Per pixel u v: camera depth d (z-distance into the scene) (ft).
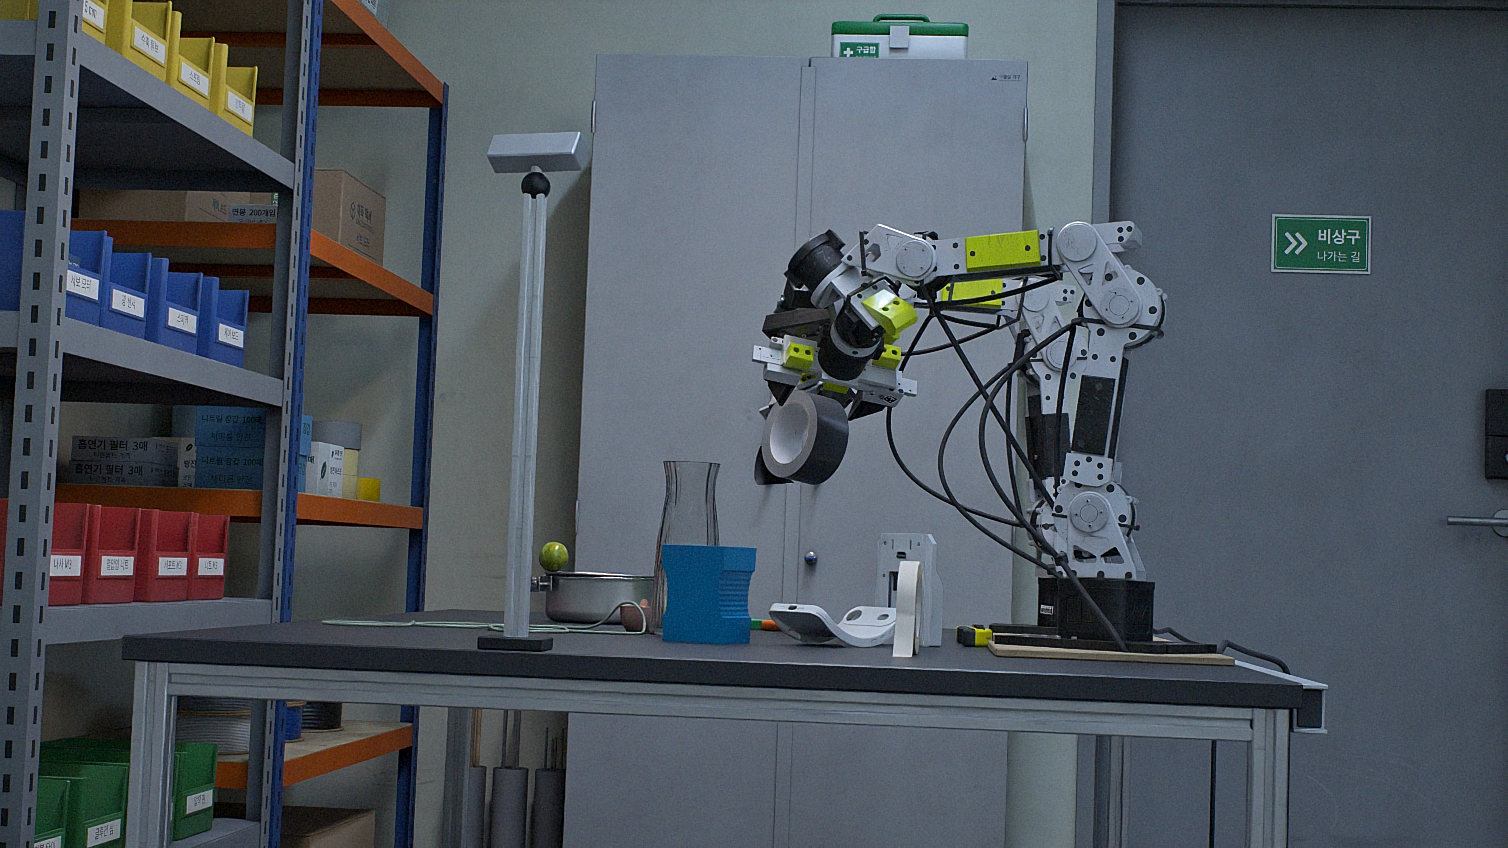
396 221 14.506
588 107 14.439
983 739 12.444
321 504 11.488
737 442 12.696
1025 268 7.767
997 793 12.415
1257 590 14.180
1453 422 14.139
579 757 12.652
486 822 14.166
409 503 14.363
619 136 12.890
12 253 8.188
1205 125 14.424
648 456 12.739
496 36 14.532
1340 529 14.158
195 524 9.923
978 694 6.192
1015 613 13.944
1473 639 14.031
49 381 7.952
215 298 10.004
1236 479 14.243
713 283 12.776
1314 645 14.121
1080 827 13.786
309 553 14.402
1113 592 7.450
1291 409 14.241
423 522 13.718
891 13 14.294
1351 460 14.183
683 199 12.828
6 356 9.443
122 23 8.847
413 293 13.306
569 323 14.348
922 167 12.709
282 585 10.884
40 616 7.935
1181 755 14.151
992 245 7.725
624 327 12.807
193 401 10.910
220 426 11.177
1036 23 14.201
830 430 8.494
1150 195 14.425
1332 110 14.354
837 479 12.627
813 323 8.846
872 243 7.862
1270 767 6.166
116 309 8.890
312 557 14.398
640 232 12.838
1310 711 6.290
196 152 10.492
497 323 14.393
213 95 10.048
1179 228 14.392
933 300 8.008
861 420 12.638
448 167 14.499
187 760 10.333
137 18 9.341
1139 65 14.493
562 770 13.815
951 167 12.693
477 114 14.507
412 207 14.503
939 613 7.998
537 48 14.500
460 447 14.358
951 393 12.600
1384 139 14.309
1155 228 14.407
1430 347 14.187
